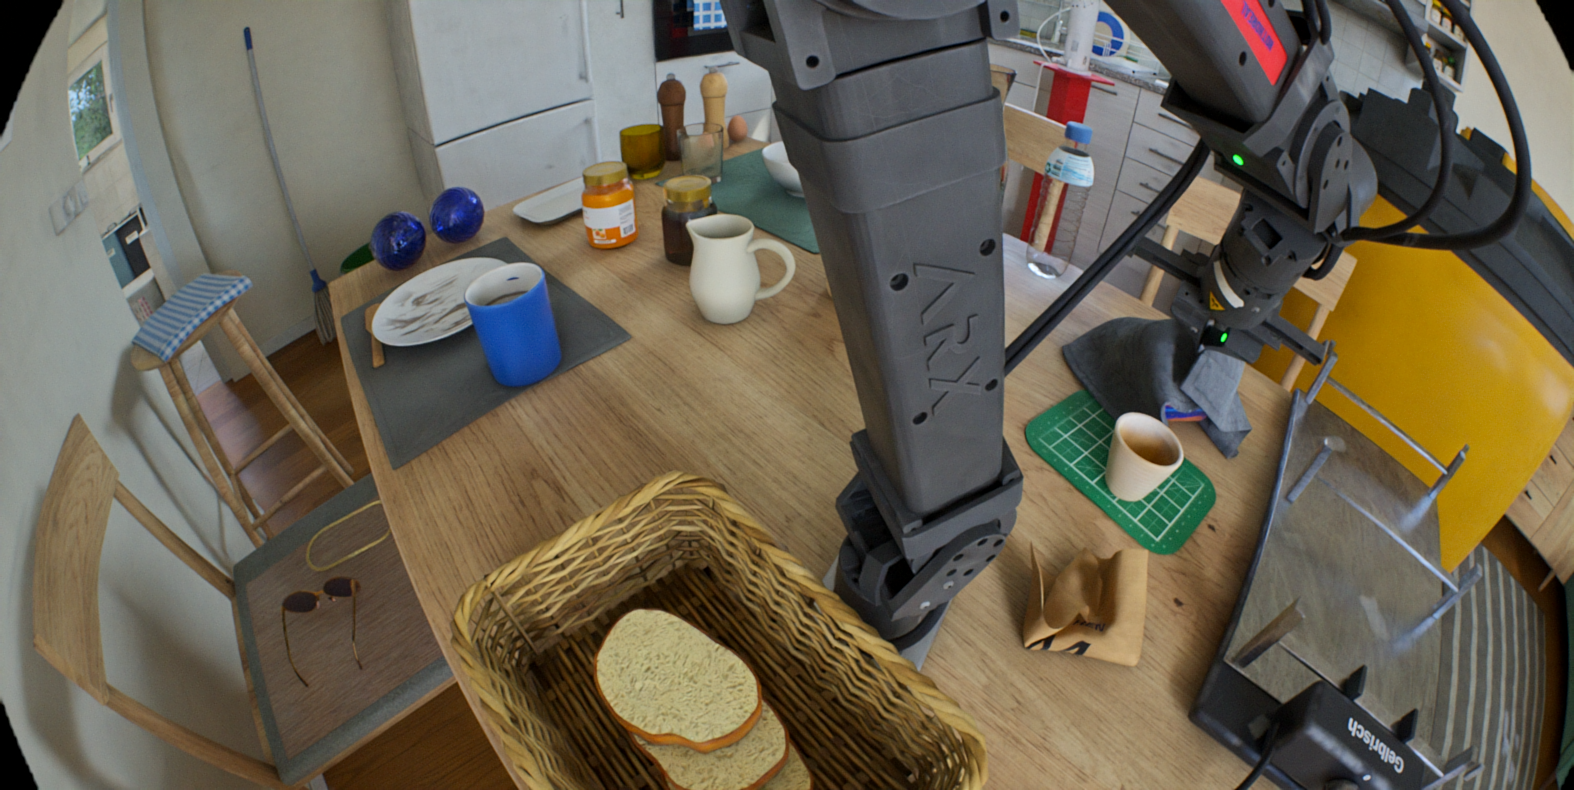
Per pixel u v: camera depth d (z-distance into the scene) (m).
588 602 0.369
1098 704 0.318
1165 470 0.390
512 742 0.224
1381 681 0.266
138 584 0.484
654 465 0.462
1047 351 0.594
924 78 0.121
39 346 0.307
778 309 0.630
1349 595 0.328
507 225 0.805
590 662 0.334
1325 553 0.362
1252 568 0.363
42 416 0.304
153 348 0.603
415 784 0.812
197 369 1.724
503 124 1.597
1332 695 0.226
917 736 0.273
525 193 1.792
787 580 0.317
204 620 0.663
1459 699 0.764
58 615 0.182
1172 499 0.441
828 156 0.132
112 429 0.540
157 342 0.615
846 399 0.526
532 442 0.475
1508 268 0.416
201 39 0.932
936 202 0.146
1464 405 0.572
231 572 0.876
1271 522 0.390
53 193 0.320
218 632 0.696
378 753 0.839
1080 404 0.529
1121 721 0.307
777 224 0.784
